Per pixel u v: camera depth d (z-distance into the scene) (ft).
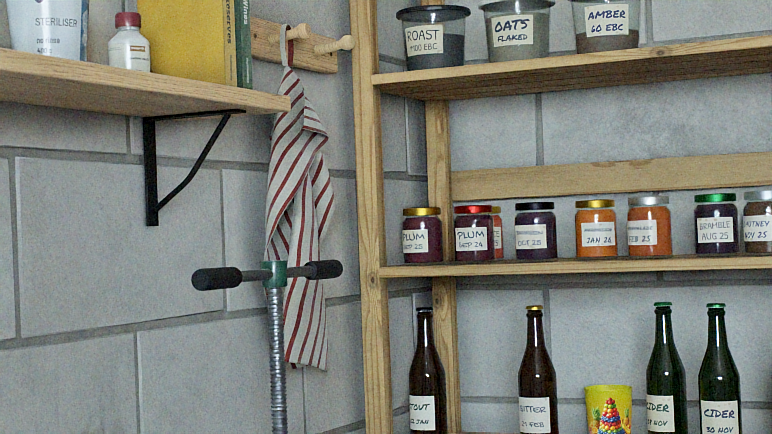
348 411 7.383
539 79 7.455
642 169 7.864
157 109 5.395
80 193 5.291
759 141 7.656
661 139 7.907
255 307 6.511
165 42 5.464
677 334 7.867
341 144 7.445
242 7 5.453
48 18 4.545
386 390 7.393
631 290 7.990
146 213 5.684
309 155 6.517
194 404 5.975
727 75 7.623
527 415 7.162
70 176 5.238
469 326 8.454
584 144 8.116
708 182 7.693
